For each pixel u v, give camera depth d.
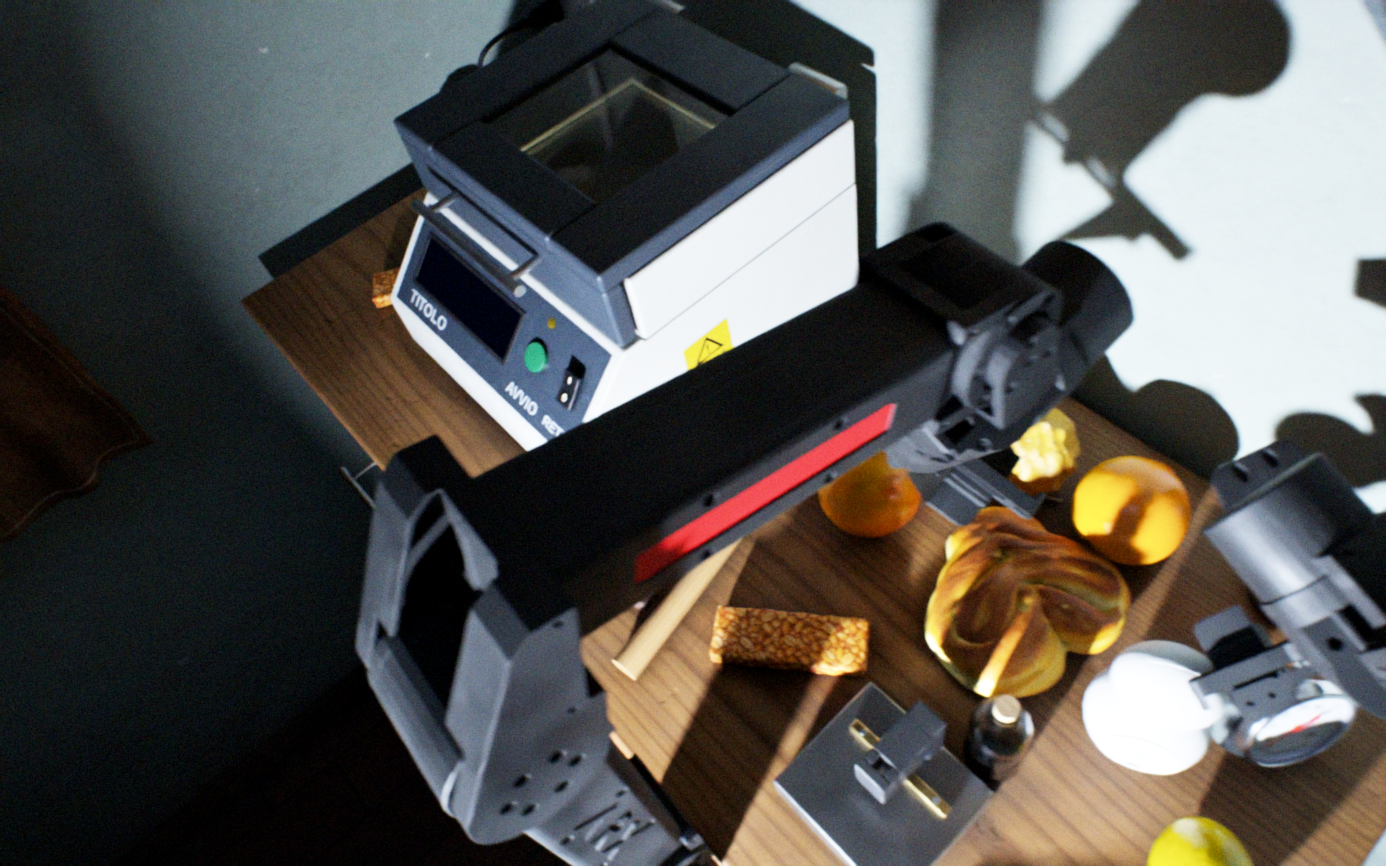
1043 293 0.378
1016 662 0.652
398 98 1.121
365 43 1.058
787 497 0.348
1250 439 0.724
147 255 1.023
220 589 1.350
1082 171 0.685
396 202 1.197
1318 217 0.570
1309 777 0.625
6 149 0.882
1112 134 0.645
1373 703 0.402
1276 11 0.514
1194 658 0.555
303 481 1.344
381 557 0.313
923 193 0.835
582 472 0.305
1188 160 0.613
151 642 1.318
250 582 1.381
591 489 0.300
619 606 0.314
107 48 0.892
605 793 0.402
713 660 0.721
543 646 0.266
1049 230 0.747
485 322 0.818
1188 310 0.691
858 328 0.363
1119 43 0.598
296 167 1.083
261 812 1.600
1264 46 0.530
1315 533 0.405
